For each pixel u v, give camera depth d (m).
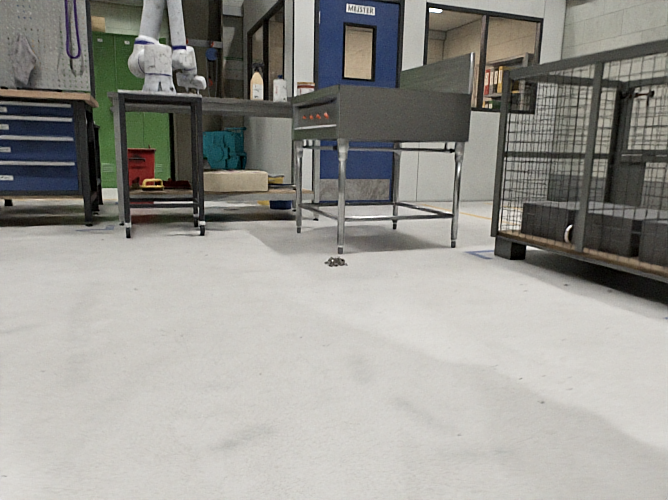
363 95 2.646
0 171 3.286
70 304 1.812
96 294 1.939
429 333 1.611
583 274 2.458
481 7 5.579
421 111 2.785
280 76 3.815
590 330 1.675
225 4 7.098
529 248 3.099
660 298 2.074
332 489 0.862
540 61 5.962
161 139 6.663
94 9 6.574
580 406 1.167
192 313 1.747
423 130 2.810
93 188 4.049
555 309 1.893
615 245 2.241
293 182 4.570
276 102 3.768
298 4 4.910
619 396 1.220
